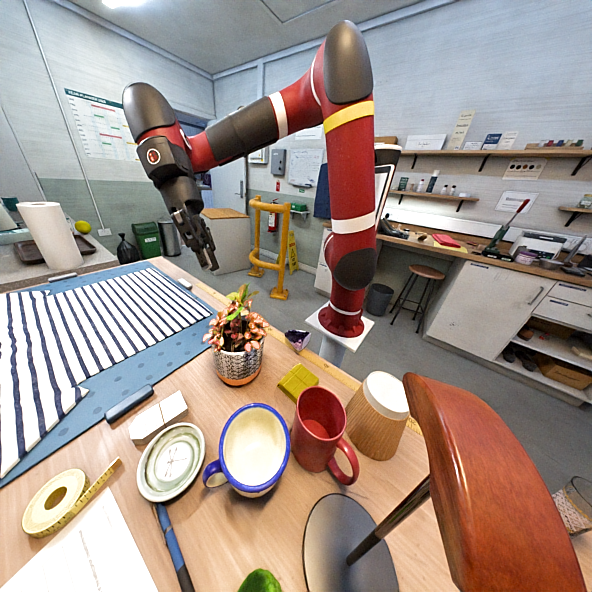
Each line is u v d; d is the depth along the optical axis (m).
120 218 2.891
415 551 0.254
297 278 3.061
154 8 1.962
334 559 0.239
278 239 3.487
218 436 0.347
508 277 1.467
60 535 0.243
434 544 0.260
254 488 0.236
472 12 1.518
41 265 0.814
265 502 0.281
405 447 0.355
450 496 0.090
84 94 2.254
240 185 3.415
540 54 1.399
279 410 0.394
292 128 0.509
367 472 0.320
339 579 0.228
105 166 2.586
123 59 2.405
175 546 0.237
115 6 1.982
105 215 2.746
